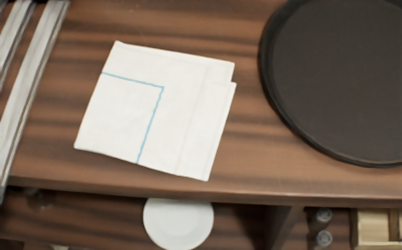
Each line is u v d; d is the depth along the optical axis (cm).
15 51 81.5
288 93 77.4
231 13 85.4
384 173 71.5
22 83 76.2
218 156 73.1
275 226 100.9
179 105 76.6
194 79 78.7
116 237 124.2
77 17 85.5
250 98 77.6
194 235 120.6
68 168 72.4
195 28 83.9
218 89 78.1
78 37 83.5
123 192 73.4
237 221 126.0
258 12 85.5
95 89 78.1
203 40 82.8
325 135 74.0
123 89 78.0
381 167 72.0
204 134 74.5
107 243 123.4
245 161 72.7
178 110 76.2
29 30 84.5
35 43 79.3
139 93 77.6
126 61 80.4
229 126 75.4
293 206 80.1
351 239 122.8
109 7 86.4
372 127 74.5
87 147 72.7
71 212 127.2
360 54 80.9
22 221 125.8
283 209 90.3
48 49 80.9
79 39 83.2
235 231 124.8
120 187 71.6
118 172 72.1
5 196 129.0
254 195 70.8
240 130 75.1
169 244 119.2
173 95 77.4
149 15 85.4
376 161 72.0
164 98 77.2
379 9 85.6
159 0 87.0
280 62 80.1
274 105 77.0
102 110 76.3
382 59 80.4
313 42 81.9
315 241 123.2
